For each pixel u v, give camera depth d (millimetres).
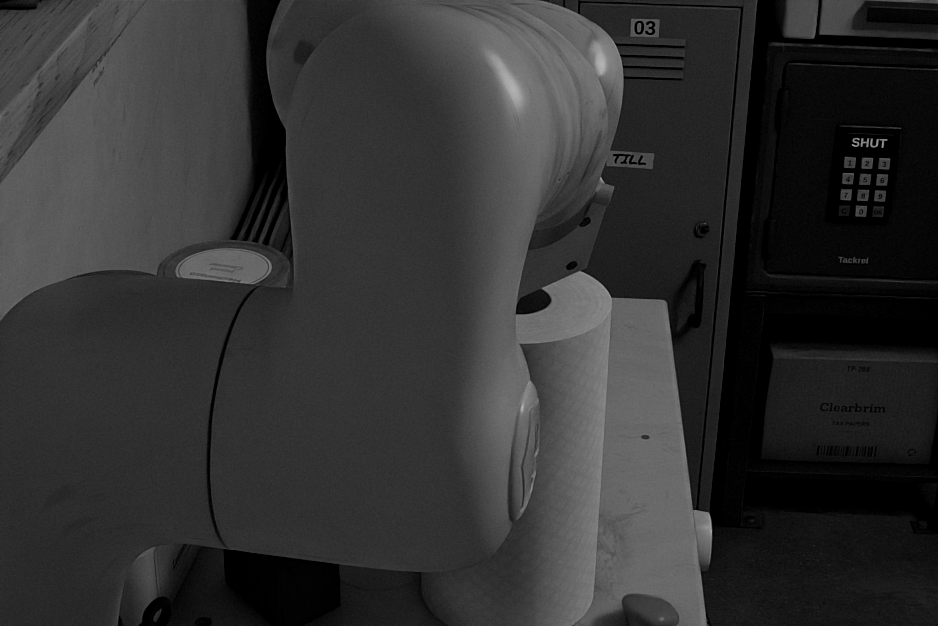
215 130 2288
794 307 2564
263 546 475
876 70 2386
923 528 2738
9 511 471
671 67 2315
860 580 2614
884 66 2384
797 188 2474
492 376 455
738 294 2966
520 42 485
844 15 2345
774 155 2452
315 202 450
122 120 1765
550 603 1113
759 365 2749
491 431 454
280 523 463
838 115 2419
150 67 1887
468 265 444
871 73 2388
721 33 2290
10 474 470
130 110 1799
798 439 2699
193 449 459
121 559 496
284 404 455
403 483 450
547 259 805
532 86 460
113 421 462
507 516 471
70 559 482
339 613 1146
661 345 1511
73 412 464
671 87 2329
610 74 665
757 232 2507
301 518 460
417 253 441
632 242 2438
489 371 454
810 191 2475
